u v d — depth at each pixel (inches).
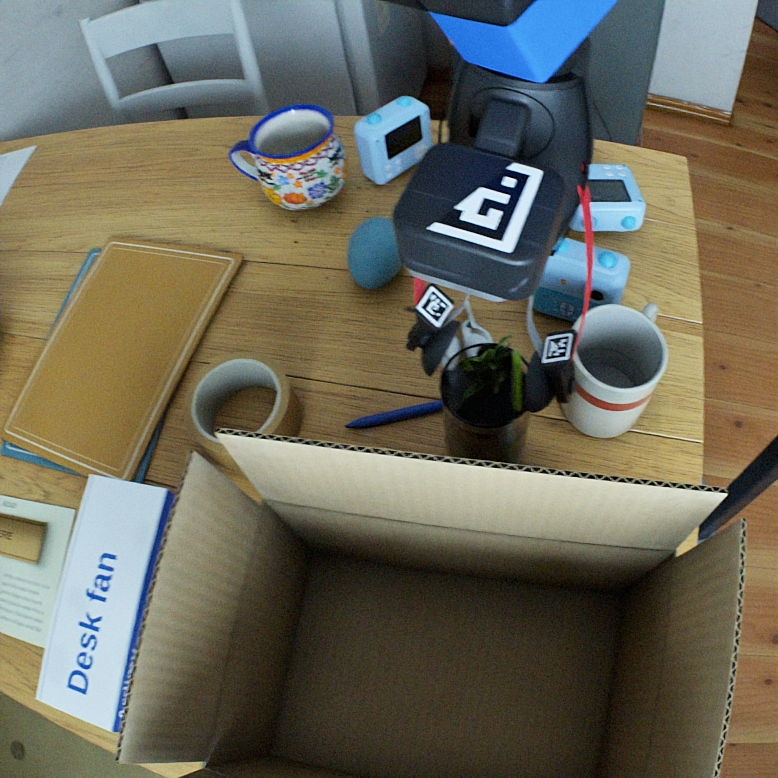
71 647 15.66
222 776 12.44
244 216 28.40
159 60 56.58
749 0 50.23
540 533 14.05
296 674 18.88
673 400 21.58
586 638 18.22
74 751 27.21
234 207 28.80
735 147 66.15
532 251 7.66
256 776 13.43
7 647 20.29
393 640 19.05
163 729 11.39
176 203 29.63
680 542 13.16
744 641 42.03
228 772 13.02
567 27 6.99
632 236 25.15
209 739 13.16
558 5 6.65
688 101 67.63
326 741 17.76
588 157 9.40
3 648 20.28
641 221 24.29
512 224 7.87
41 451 23.70
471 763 16.91
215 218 28.64
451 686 18.15
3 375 26.37
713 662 10.09
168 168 31.14
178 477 22.76
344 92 56.96
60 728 27.87
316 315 25.19
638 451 20.93
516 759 16.77
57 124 45.27
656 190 26.24
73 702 14.88
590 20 7.12
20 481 23.60
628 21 38.42
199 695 12.83
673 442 20.88
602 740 16.48
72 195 31.69
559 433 21.65
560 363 13.68
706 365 53.47
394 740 17.56
